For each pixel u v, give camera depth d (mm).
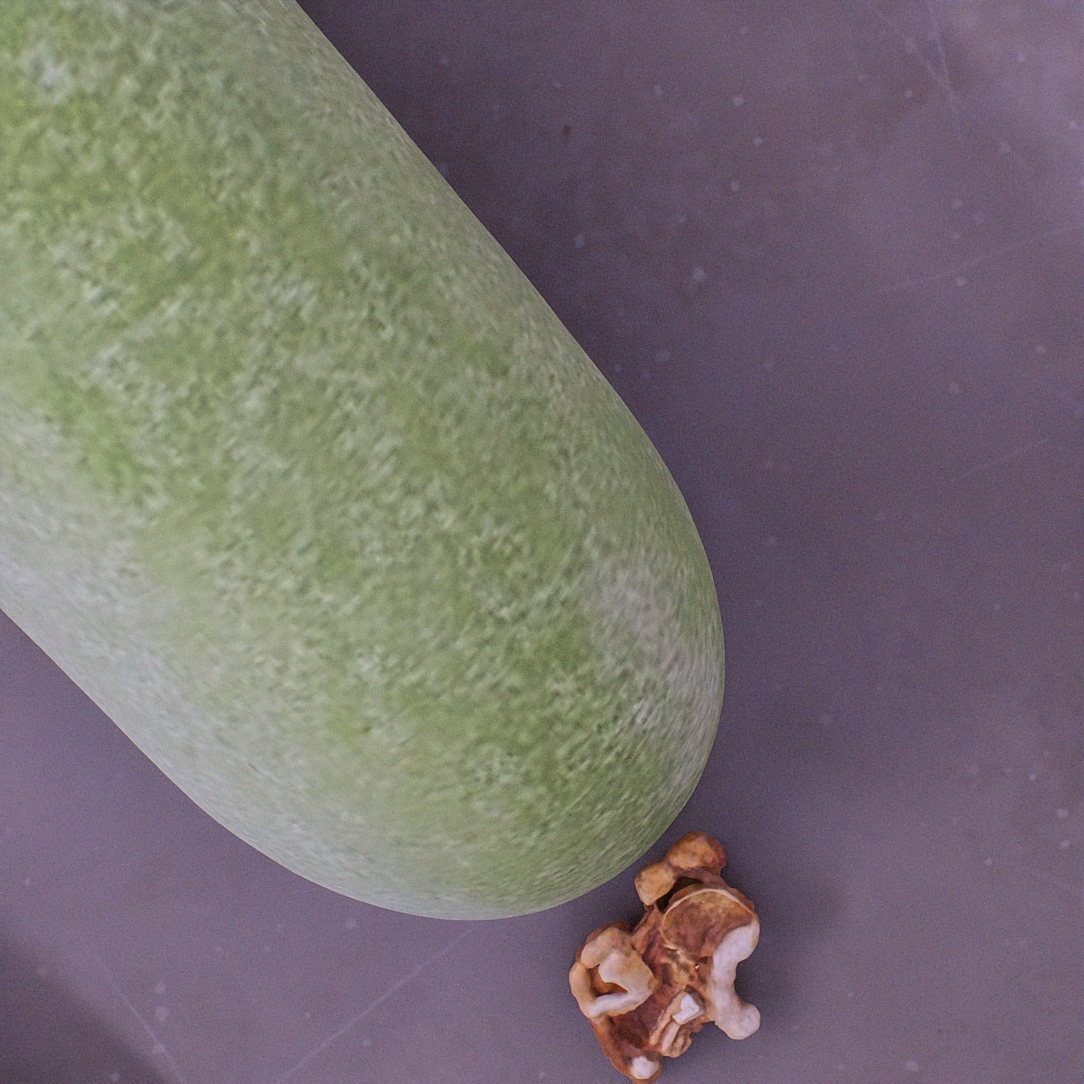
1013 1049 302
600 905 295
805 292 279
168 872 290
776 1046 300
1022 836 296
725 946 287
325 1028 296
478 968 295
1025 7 274
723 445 283
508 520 211
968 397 283
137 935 291
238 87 202
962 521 287
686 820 293
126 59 197
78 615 211
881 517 286
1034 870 297
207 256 198
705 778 292
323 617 206
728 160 275
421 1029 296
